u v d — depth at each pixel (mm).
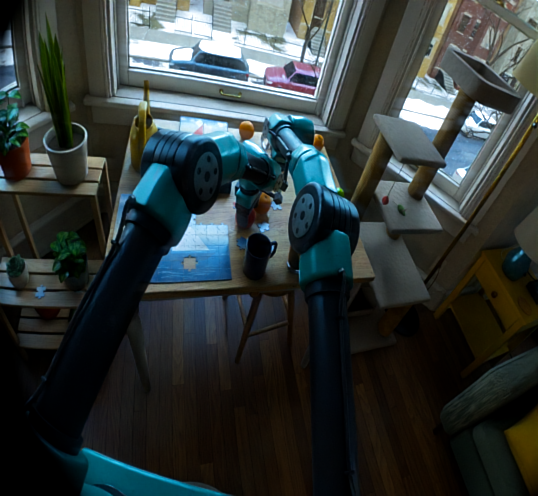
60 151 927
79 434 318
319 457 379
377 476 1340
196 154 461
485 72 1293
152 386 1275
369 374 1664
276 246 946
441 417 1441
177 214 442
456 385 1788
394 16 1523
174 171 449
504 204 1603
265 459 1251
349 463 365
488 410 1214
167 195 436
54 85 809
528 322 1467
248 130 1308
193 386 1339
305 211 526
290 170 651
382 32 1583
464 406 1313
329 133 1838
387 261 1630
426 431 1549
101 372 348
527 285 1644
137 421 1169
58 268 944
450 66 1172
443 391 1735
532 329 1726
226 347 1503
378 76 1686
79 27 1157
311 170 585
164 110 1454
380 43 1611
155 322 1454
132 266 394
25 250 1309
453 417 1366
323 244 490
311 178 573
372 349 1757
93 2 1109
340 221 513
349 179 2045
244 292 911
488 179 1578
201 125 1249
